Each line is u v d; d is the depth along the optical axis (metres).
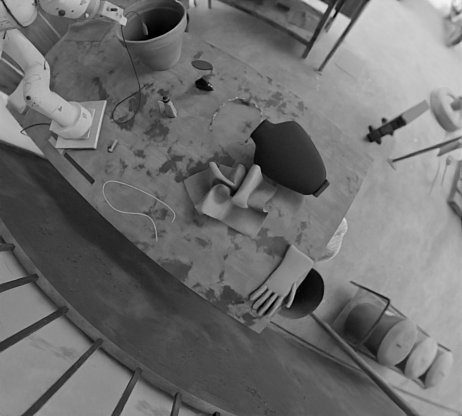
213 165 0.622
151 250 0.654
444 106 1.435
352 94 1.582
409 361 0.800
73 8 0.260
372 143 1.530
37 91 0.428
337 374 1.011
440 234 1.436
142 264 0.965
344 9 1.354
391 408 0.754
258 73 0.727
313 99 1.569
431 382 0.747
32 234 0.521
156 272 0.994
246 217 0.666
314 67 1.609
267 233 0.661
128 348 0.411
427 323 1.331
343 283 1.402
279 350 0.973
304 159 0.582
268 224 0.665
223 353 0.672
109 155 0.690
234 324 0.994
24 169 0.798
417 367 0.772
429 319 1.335
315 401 0.603
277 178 0.617
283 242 0.658
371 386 1.038
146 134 0.698
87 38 0.758
